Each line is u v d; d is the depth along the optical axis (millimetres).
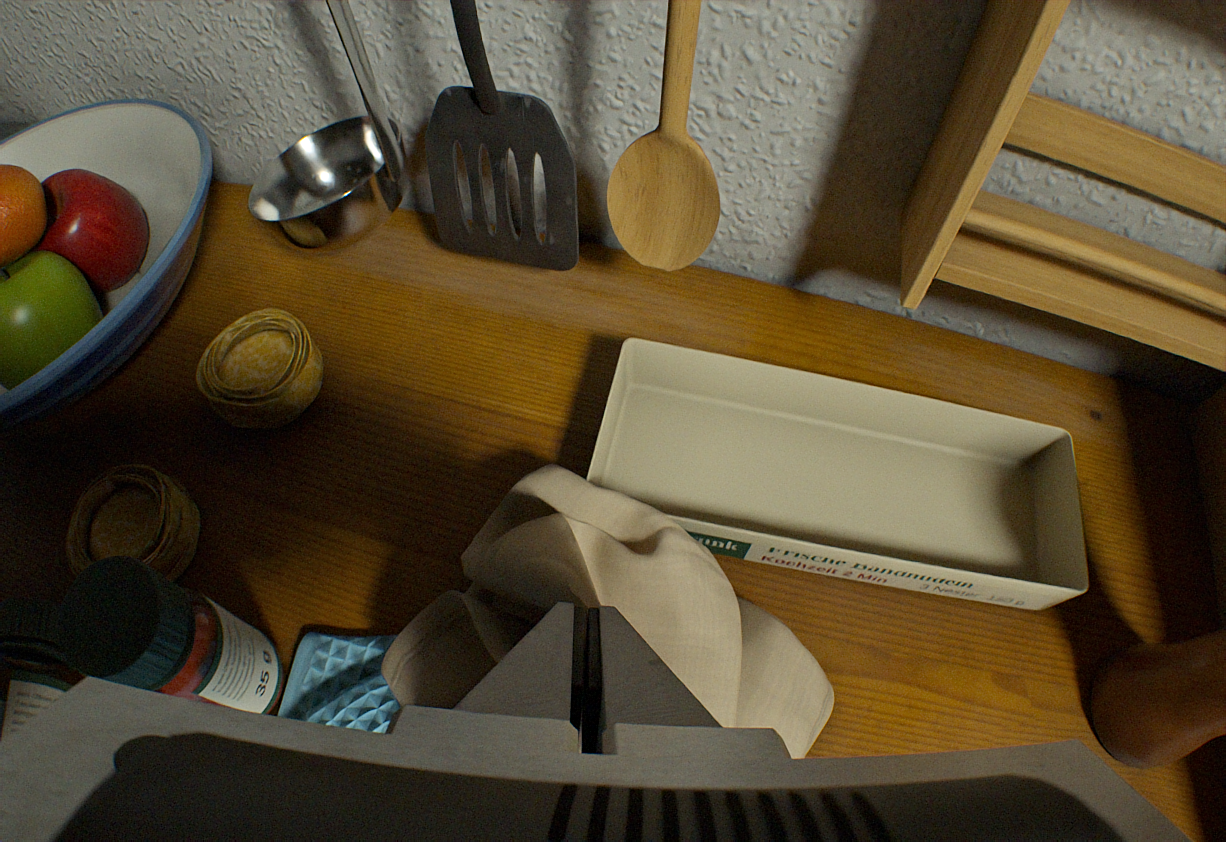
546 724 79
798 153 314
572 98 322
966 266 264
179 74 359
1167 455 328
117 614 175
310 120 373
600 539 261
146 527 274
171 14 321
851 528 303
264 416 309
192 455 315
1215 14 189
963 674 268
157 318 304
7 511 292
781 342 360
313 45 325
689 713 92
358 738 60
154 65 356
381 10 300
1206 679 198
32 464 308
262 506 302
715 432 328
